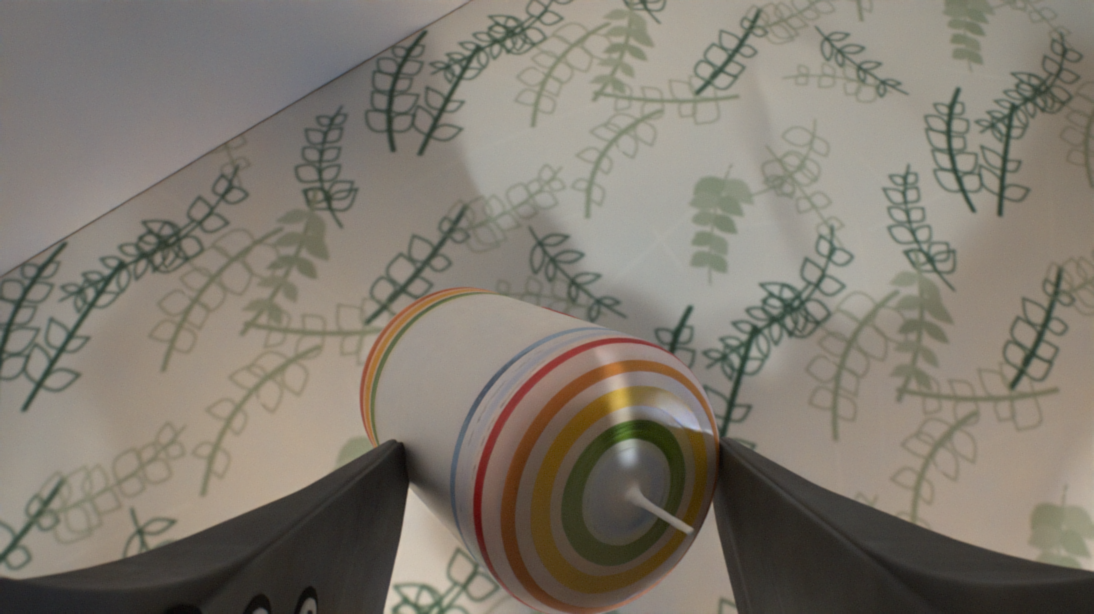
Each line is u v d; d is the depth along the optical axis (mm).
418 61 383
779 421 313
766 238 349
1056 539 298
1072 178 371
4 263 321
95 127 301
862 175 366
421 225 344
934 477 306
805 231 351
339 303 327
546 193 354
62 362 311
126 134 314
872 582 74
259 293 327
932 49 401
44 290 323
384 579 127
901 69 394
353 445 302
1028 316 338
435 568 284
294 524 89
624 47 392
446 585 282
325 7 336
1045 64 401
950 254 350
